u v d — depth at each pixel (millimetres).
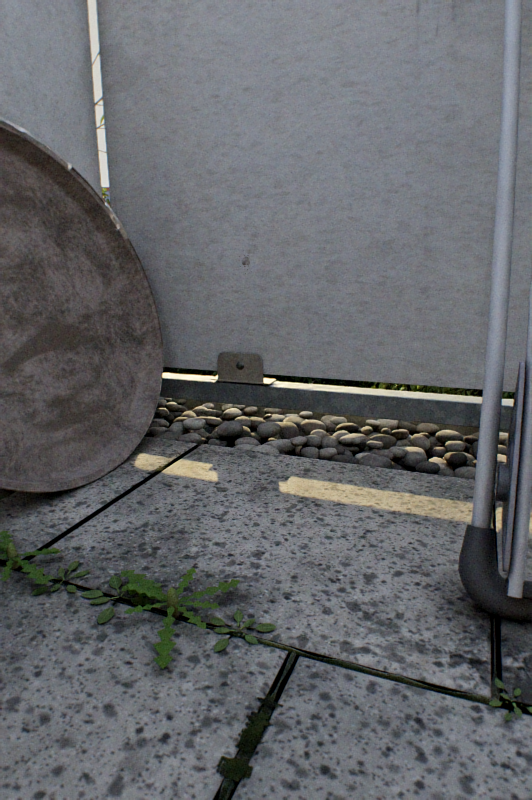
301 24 713
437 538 520
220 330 890
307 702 327
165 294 914
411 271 744
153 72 816
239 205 819
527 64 623
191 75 793
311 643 379
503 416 742
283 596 435
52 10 752
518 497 381
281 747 295
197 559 492
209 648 375
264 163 786
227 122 791
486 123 658
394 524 550
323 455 755
